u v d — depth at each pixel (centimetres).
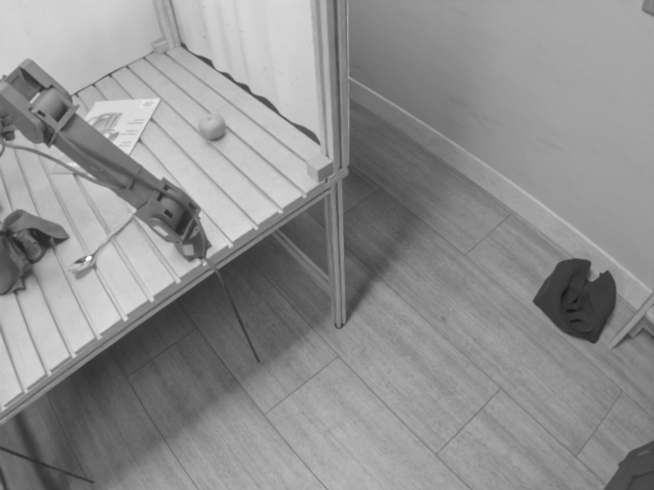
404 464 125.4
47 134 62.0
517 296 157.4
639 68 105.3
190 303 160.6
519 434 128.1
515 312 153.6
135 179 69.9
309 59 85.2
